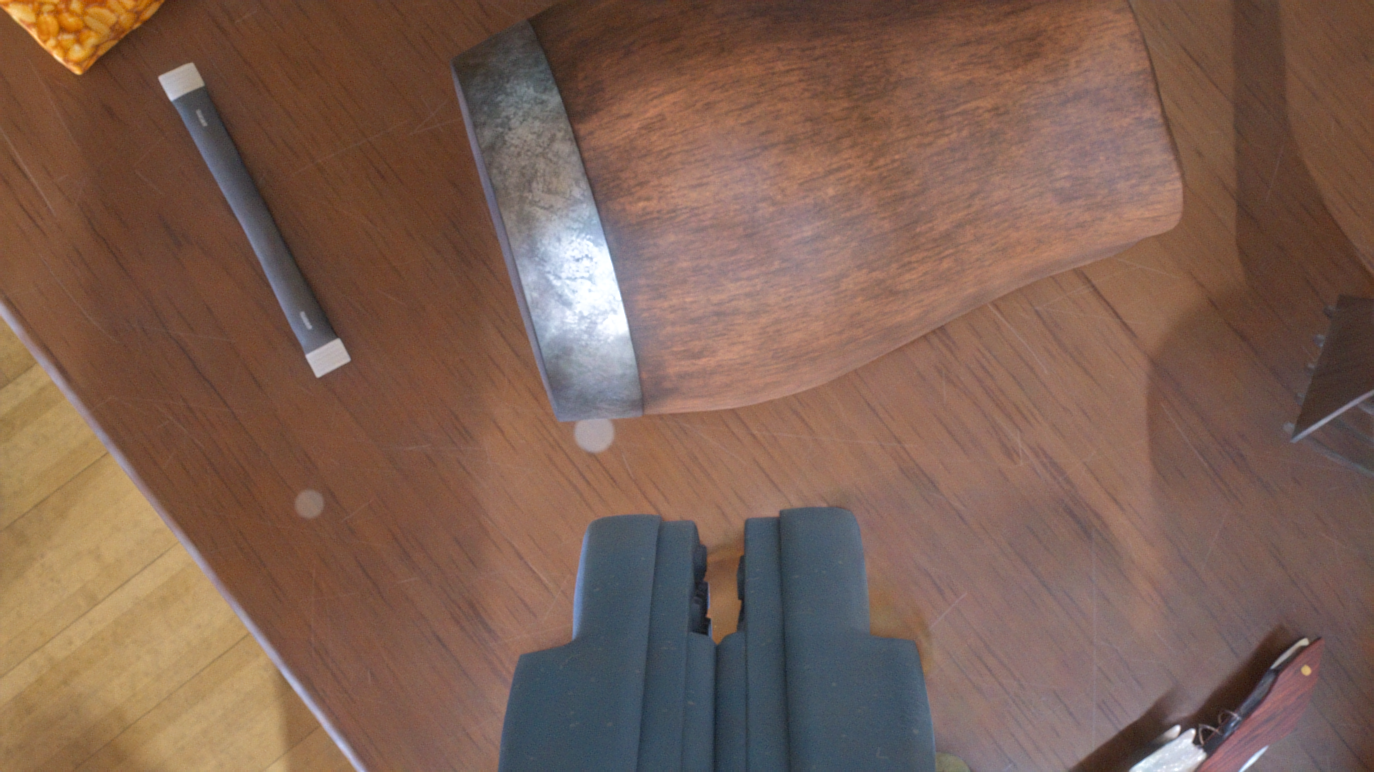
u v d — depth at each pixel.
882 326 0.444
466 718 0.516
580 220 0.414
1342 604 0.535
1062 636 0.529
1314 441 0.519
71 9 0.524
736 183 0.411
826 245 0.419
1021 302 0.543
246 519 0.521
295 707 1.332
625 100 0.414
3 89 0.535
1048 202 0.437
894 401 0.537
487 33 0.546
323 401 0.527
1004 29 0.429
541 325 0.423
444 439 0.527
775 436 0.533
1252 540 0.537
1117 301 0.545
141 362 0.526
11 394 1.353
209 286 0.530
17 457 1.346
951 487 0.534
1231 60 0.558
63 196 0.531
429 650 0.519
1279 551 0.537
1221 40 0.558
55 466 1.347
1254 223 0.551
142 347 0.526
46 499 1.343
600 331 0.424
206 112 0.531
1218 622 0.533
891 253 0.427
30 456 1.347
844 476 0.533
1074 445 0.538
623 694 0.127
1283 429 0.542
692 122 0.410
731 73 0.413
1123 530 0.535
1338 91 0.558
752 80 0.412
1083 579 0.532
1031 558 0.532
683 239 0.414
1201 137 0.554
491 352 0.532
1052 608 0.530
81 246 0.529
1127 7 0.433
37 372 1.356
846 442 0.534
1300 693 0.517
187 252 0.531
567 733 0.123
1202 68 0.557
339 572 0.520
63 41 0.523
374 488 0.524
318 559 0.520
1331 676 0.532
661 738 0.123
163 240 0.531
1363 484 0.541
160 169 0.534
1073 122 0.432
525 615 0.522
